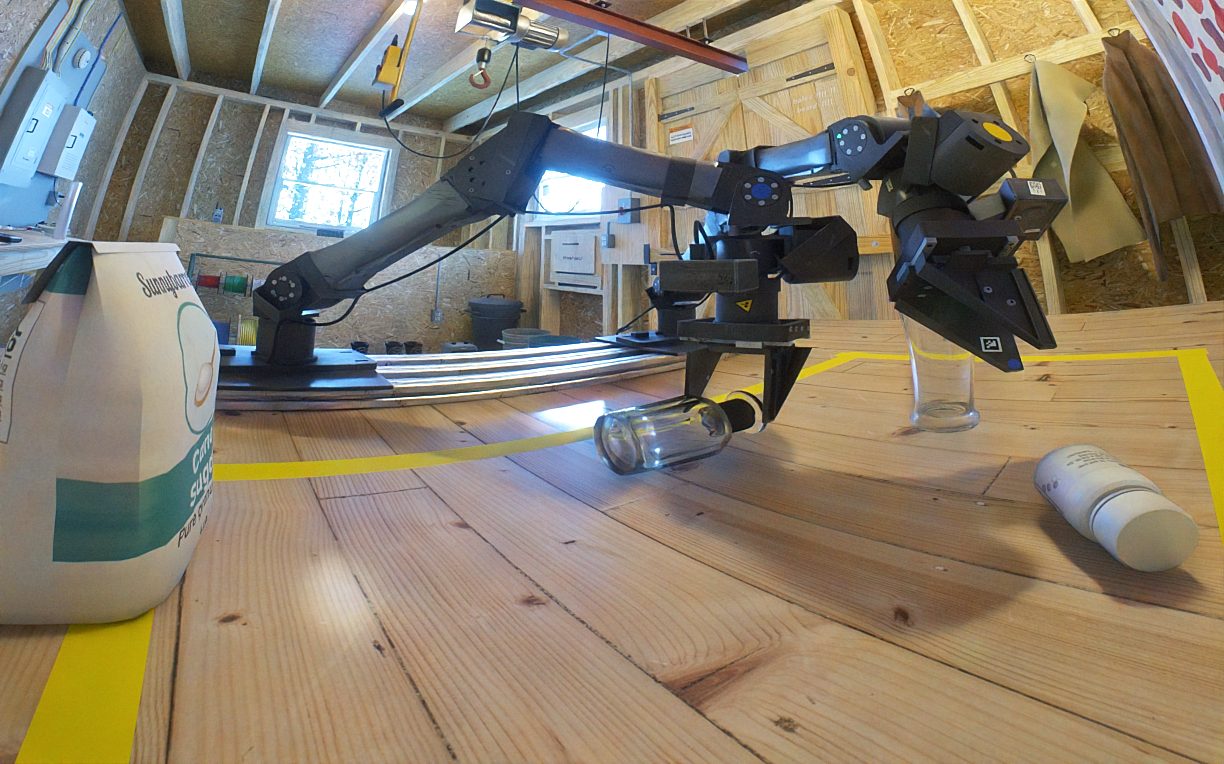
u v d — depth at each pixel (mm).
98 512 82
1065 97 1197
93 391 108
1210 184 838
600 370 532
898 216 343
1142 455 162
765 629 94
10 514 67
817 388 456
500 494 223
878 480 217
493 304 2878
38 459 83
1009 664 57
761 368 576
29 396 95
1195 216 949
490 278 3290
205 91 3491
